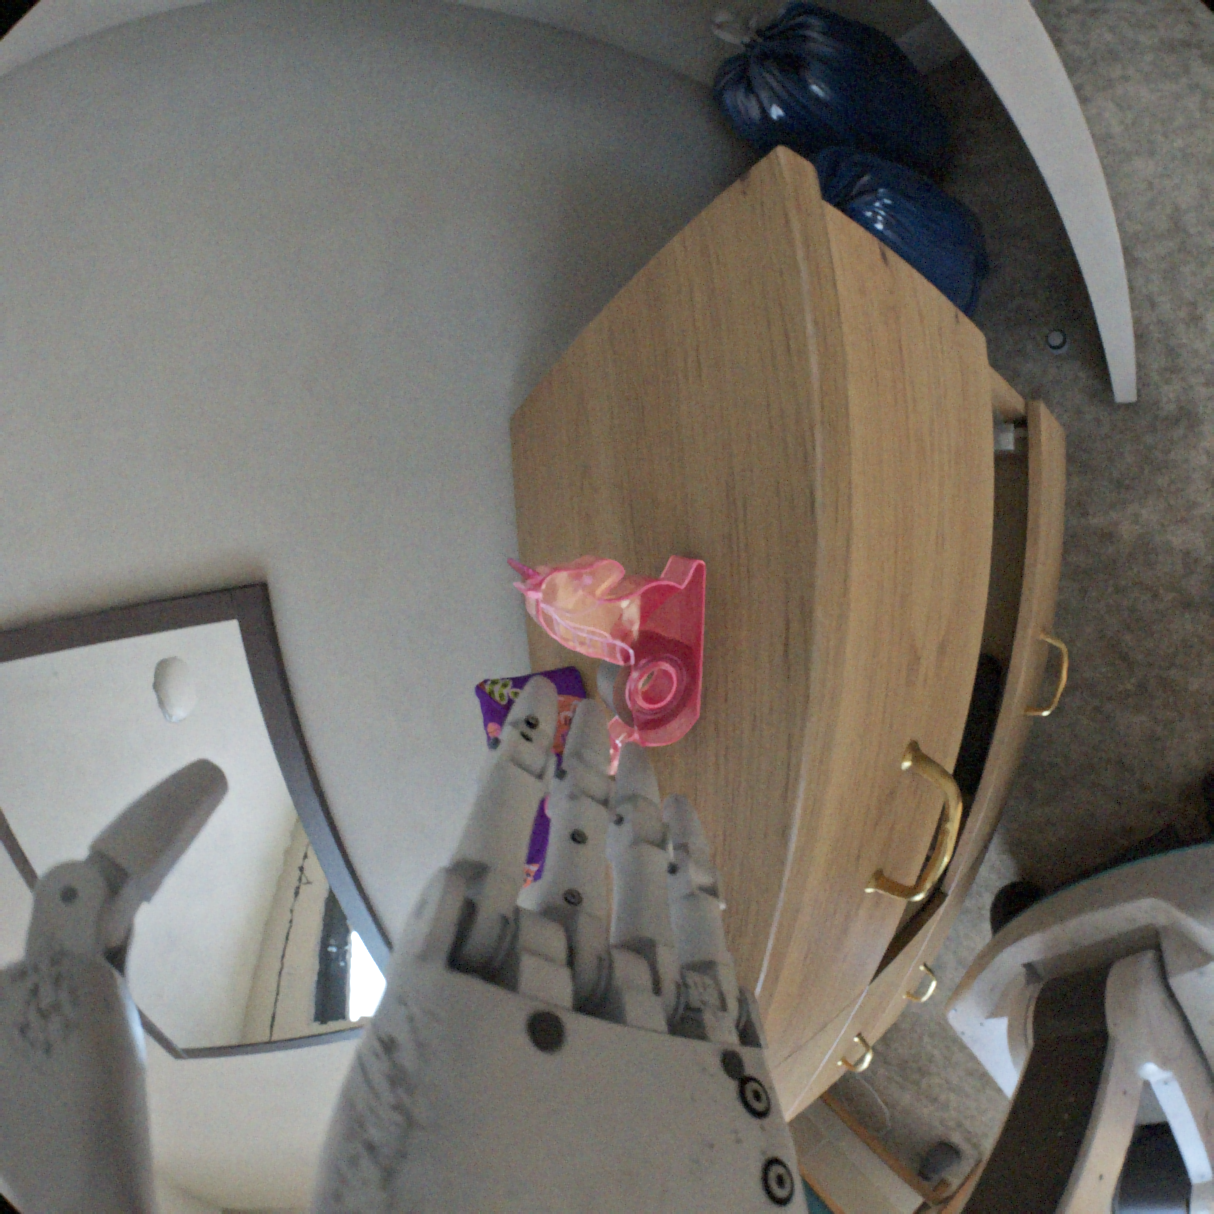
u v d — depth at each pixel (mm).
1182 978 142
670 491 211
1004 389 282
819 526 134
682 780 243
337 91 294
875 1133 799
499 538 570
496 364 519
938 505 187
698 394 177
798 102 364
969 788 544
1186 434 291
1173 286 230
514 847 70
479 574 566
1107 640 458
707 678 206
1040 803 567
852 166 356
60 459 264
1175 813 332
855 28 254
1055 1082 172
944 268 413
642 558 248
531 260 503
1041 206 354
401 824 568
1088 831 473
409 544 515
